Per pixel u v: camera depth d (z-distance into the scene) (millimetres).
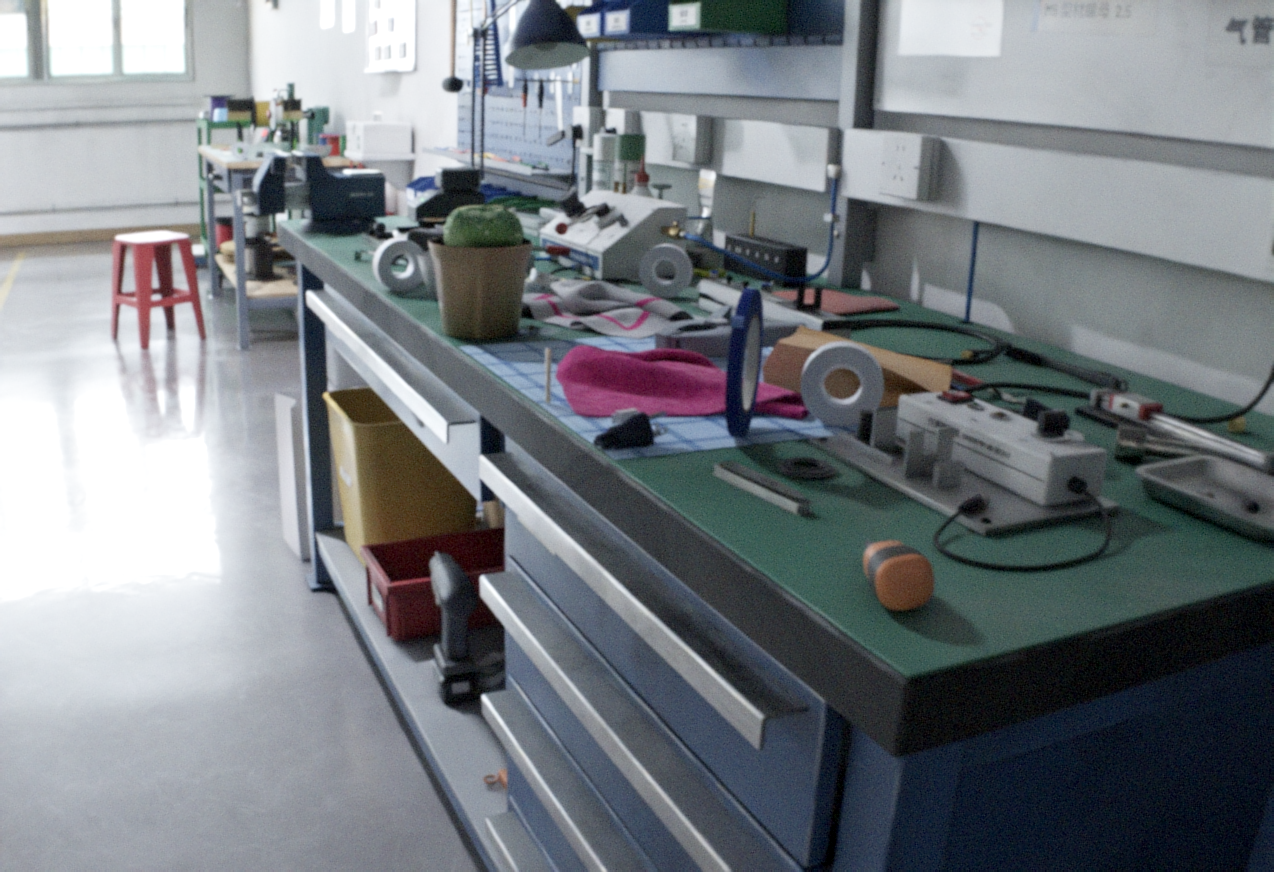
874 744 663
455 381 1250
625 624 938
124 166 7996
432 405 1308
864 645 610
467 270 1260
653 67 2254
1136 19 1196
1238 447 930
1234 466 874
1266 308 1131
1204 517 805
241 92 8197
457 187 2367
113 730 1952
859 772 680
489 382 1141
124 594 2486
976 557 729
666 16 1986
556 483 1049
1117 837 857
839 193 1710
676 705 865
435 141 3835
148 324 4776
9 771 1801
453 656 1846
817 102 1834
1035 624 636
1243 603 690
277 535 2860
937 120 1576
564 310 1448
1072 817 820
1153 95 1192
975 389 1118
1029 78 1360
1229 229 1082
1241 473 868
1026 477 818
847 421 1002
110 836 1664
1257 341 1146
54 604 2415
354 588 2253
